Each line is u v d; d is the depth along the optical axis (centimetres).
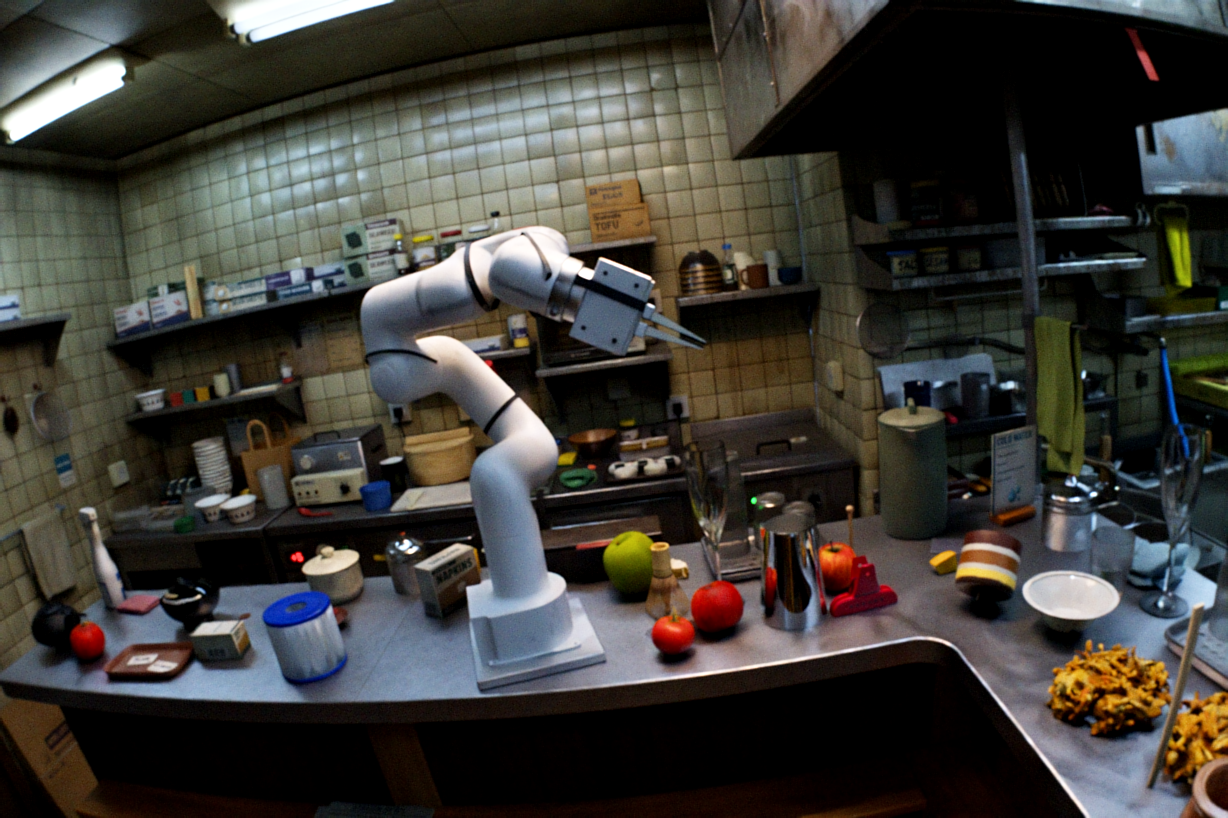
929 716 99.8
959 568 85.3
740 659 84.5
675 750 100.6
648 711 99.0
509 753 100.9
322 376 266.0
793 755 100.9
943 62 184.4
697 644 89.8
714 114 244.3
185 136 243.8
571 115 244.6
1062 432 104.7
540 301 78.6
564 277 77.6
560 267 77.9
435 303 82.0
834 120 189.5
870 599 90.5
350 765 102.2
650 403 268.0
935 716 99.7
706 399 267.4
